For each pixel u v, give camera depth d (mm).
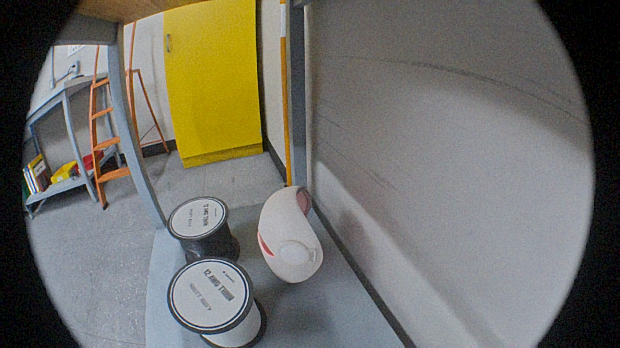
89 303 375
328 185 636
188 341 292
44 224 604
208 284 309
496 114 153
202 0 374
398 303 374
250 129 1387
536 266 106
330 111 529
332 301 413
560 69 57
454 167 227
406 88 277
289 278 384
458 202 227
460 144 212
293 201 364
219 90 1189
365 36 324
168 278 429
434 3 169
